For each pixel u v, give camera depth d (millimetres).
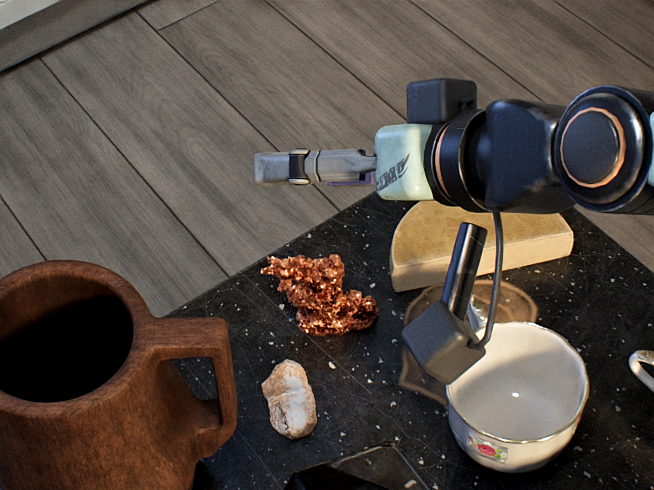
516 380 761
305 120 2274
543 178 448
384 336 814
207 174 2188
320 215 2095
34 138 2292
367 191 2129
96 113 2331
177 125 2289
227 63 2412
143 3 2579
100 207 2147
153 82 2386
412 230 845
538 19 2444
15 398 592
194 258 2044
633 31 2396
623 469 724
